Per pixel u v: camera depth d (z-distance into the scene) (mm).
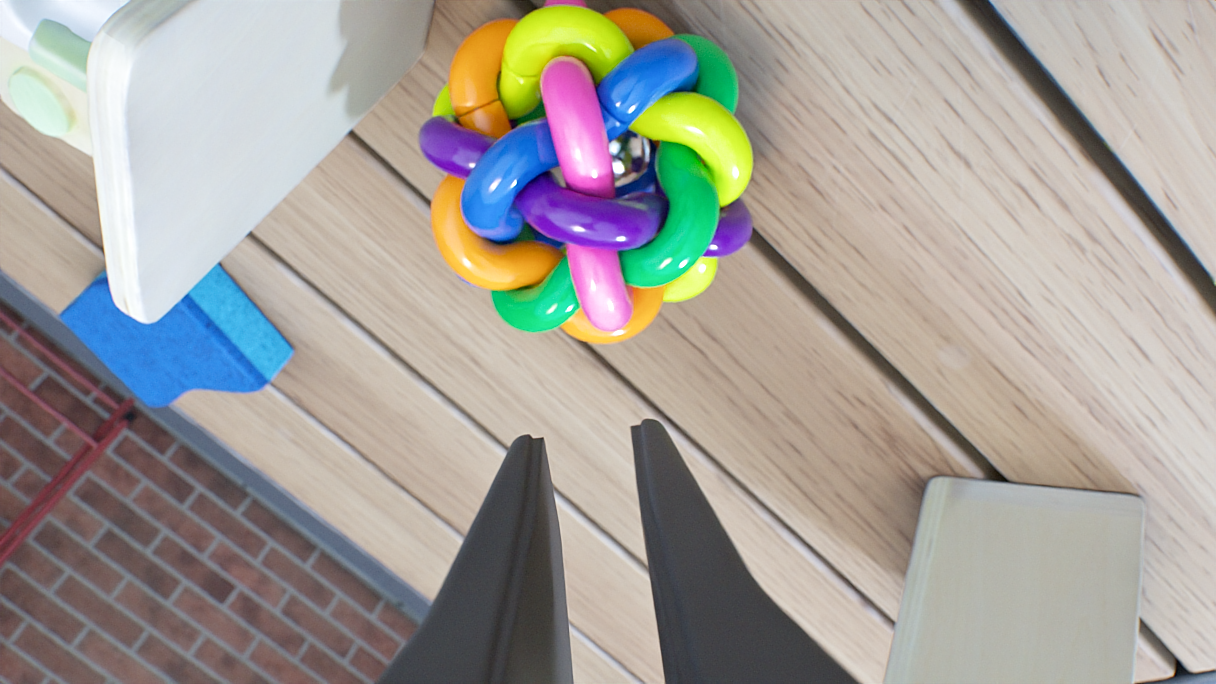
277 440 535
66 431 2288
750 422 364
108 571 2243
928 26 237
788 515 394
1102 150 252
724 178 234
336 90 253
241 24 191
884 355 316
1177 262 256
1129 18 217
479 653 65
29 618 2116
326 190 373
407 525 543
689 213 226
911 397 328
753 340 334
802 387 340
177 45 174
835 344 320
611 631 532
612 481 431
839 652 452
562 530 478
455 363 418
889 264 290
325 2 220
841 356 323
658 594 70
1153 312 265
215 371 449
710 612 65
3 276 533
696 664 61
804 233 295
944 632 300
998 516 323
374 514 550
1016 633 292
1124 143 237
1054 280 271
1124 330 273
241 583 2408
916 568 319
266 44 204
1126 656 275
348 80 257
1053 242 263
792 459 369
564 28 225
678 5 260
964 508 329
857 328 313
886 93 253
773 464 376
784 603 442
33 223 479
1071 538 308
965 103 247
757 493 393
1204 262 250
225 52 191
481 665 64
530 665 72
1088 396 294
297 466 547
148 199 193
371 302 411
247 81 205
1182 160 234
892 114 257
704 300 330
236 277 439
